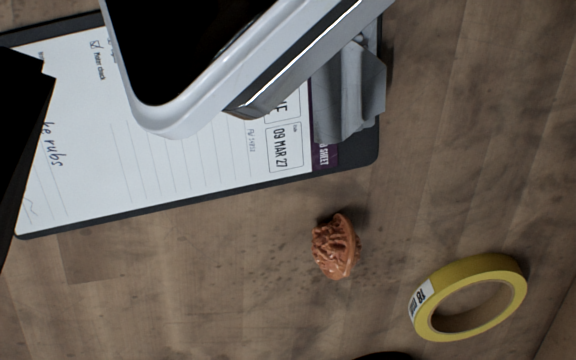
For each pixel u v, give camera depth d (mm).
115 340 692
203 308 686
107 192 561
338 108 543
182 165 560
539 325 847
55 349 683
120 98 507
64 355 692
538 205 694
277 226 633
